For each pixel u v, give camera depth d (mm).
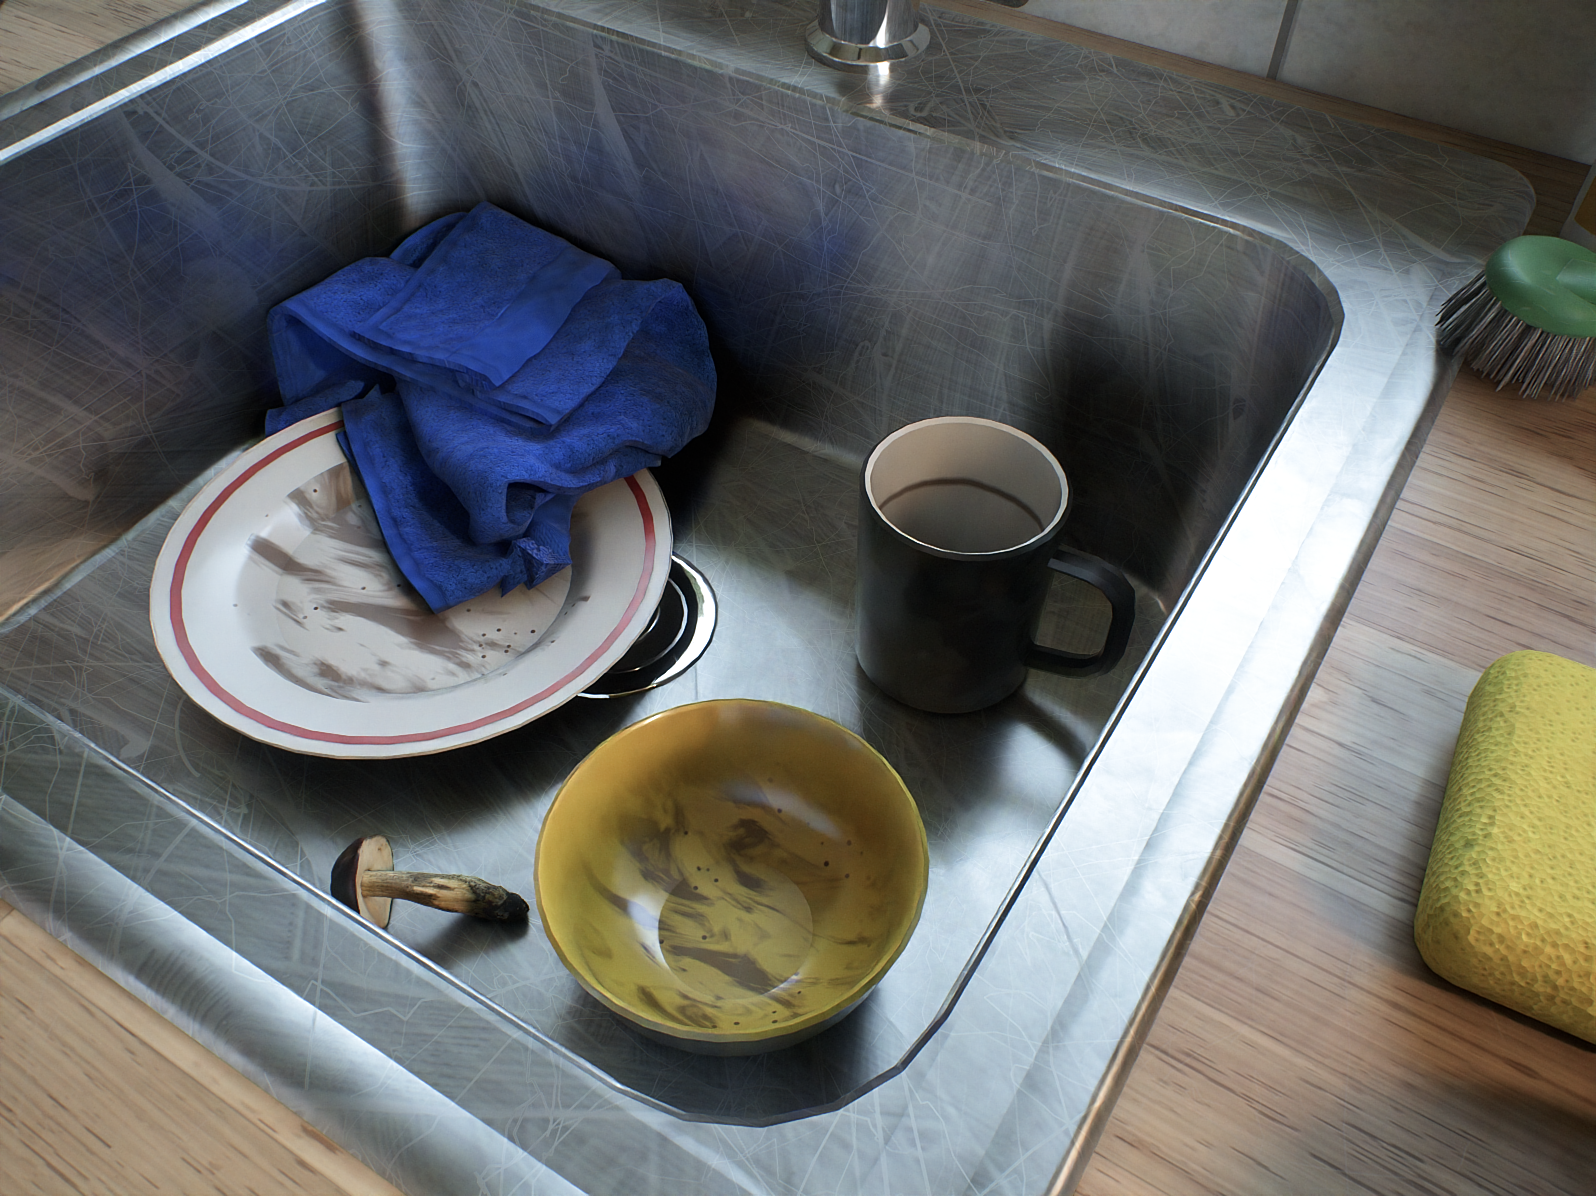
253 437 662
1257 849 316
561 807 458
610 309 627
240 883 304
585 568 593
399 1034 281
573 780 464
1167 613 589
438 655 568
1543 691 310
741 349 655
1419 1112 274
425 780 531
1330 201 499
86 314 565
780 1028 405
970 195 538
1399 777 330
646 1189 260
